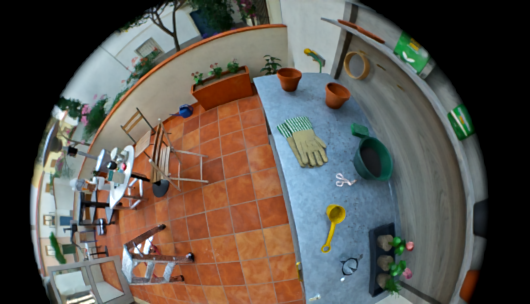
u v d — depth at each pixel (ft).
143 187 5.592
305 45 1.769
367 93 1.191
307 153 1.598
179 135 5.393
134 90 2.466
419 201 0.937
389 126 1.128
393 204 1.453
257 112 4.847
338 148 1.635
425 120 0.419
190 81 3.688
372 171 1.465
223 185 4.843
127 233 5.729
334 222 1.438
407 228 1.230
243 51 2.789
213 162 4.967
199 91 3.891
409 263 1.111
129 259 2.584
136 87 2.391
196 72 3.308
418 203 0.961
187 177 5.113
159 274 5.158
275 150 3.897
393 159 1.319
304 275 1.615
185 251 4.949
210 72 3.264
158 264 5.181
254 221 4.606
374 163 1.405
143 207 5.506
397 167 1.279
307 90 1.745
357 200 1.563
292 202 1.695
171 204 5.173
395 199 1.442
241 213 4.685
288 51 2.843
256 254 4.534
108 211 5.537
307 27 0.986
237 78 3.735
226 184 4.827
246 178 4.731
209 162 4.995
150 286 5.272
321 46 1.331
